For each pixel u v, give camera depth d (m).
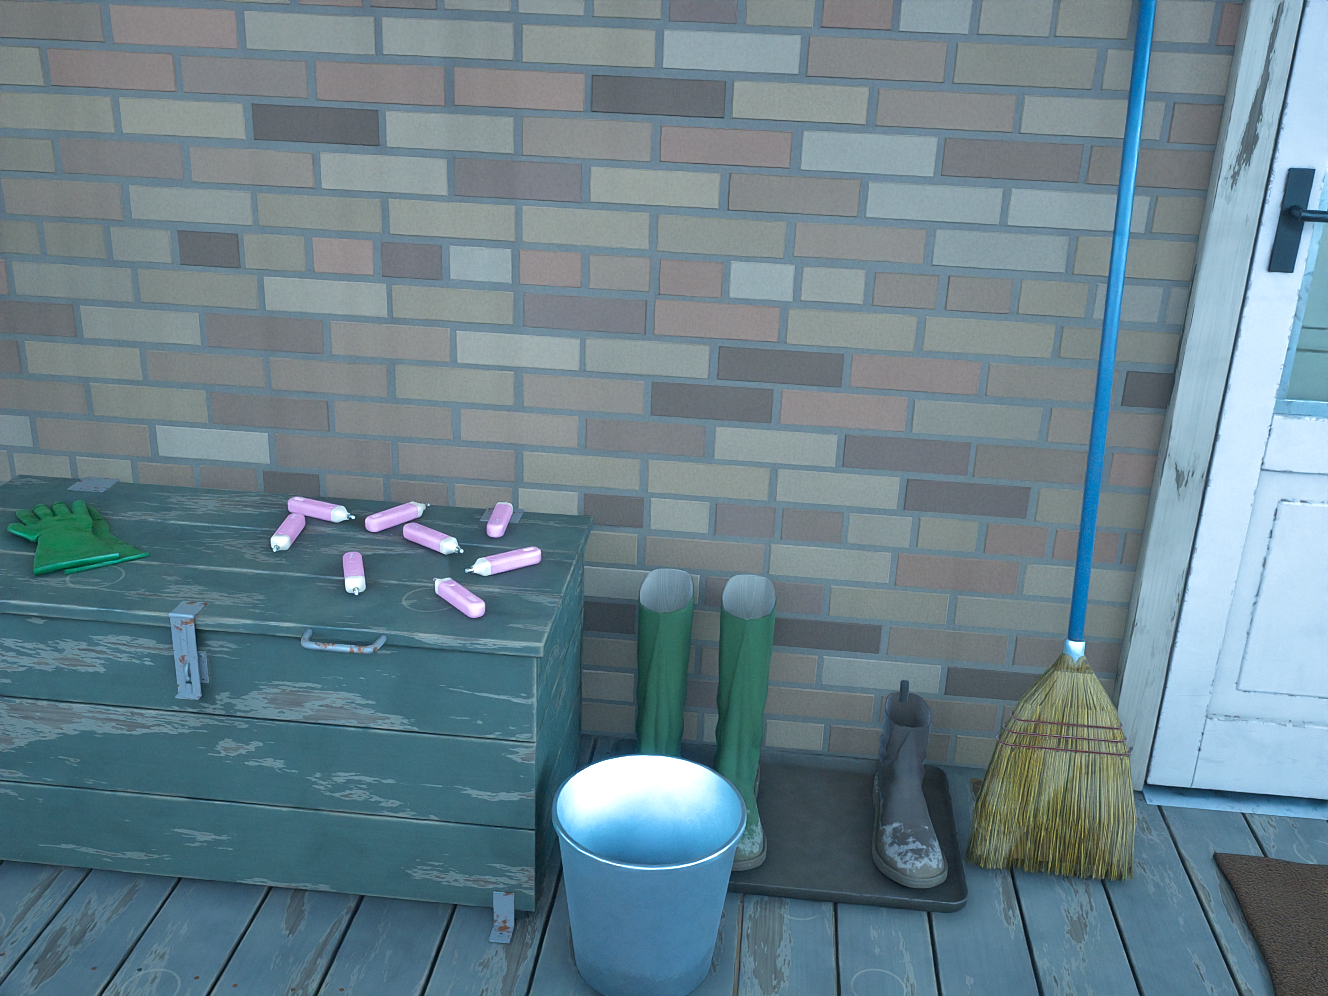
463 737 1.778
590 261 2.065
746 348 2.093
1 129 2.085
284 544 1.925
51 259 2.156
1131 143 1.859
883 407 2.105
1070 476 2.115
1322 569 2.095
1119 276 1.888
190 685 1.765
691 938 1.715
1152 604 2.137
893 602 2.226
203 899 1.915
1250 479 2.046
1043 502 2.136
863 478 2.152
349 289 2.122
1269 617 2.134
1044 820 2.010
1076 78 1.898
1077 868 2.022
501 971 1.802
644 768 1.866
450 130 2.013
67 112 2.062
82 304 2.179
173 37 2.005
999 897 1.989
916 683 2.278
